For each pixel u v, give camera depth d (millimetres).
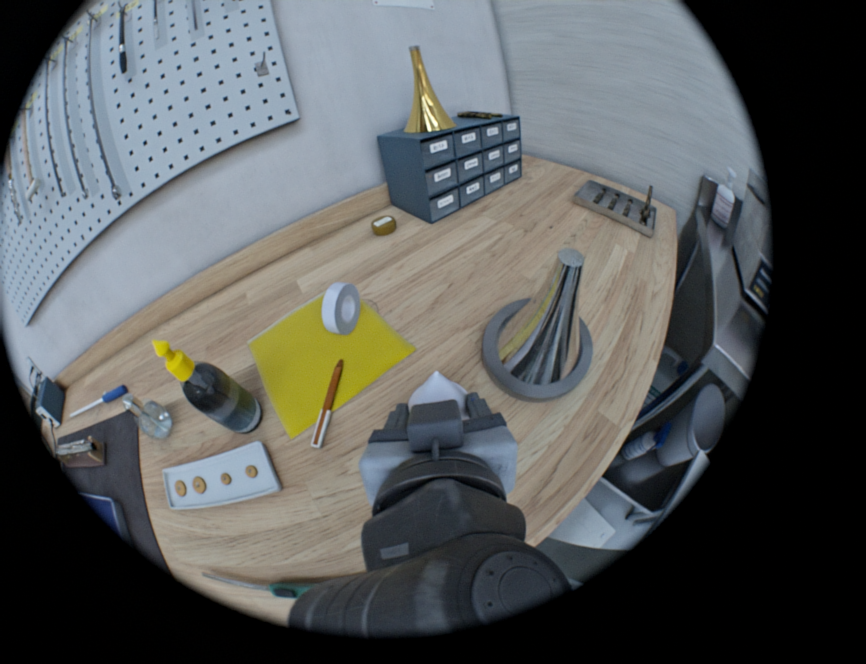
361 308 388
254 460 197
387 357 307
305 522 135
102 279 325
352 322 353
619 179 540
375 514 77
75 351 266
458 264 426
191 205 426
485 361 258
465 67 624
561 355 200
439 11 493
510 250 423
